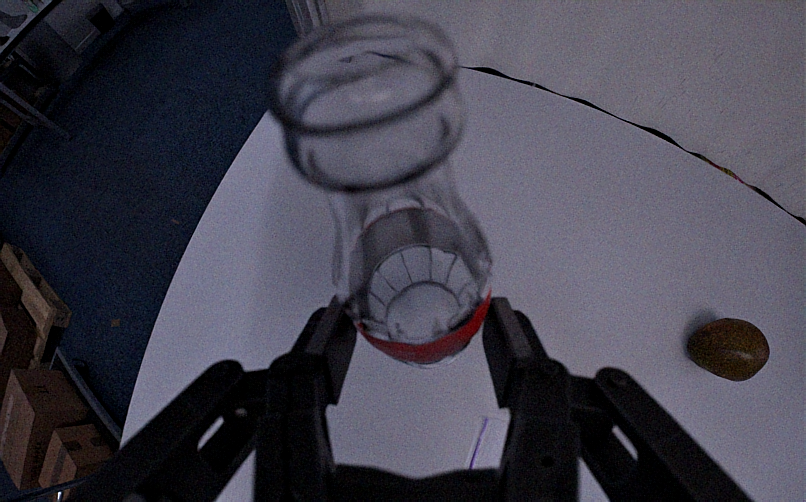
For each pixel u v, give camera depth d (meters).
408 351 0.084
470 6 0.302
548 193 0.329
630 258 0.301
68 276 1.123
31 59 1.502
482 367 0.277
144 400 0.272
